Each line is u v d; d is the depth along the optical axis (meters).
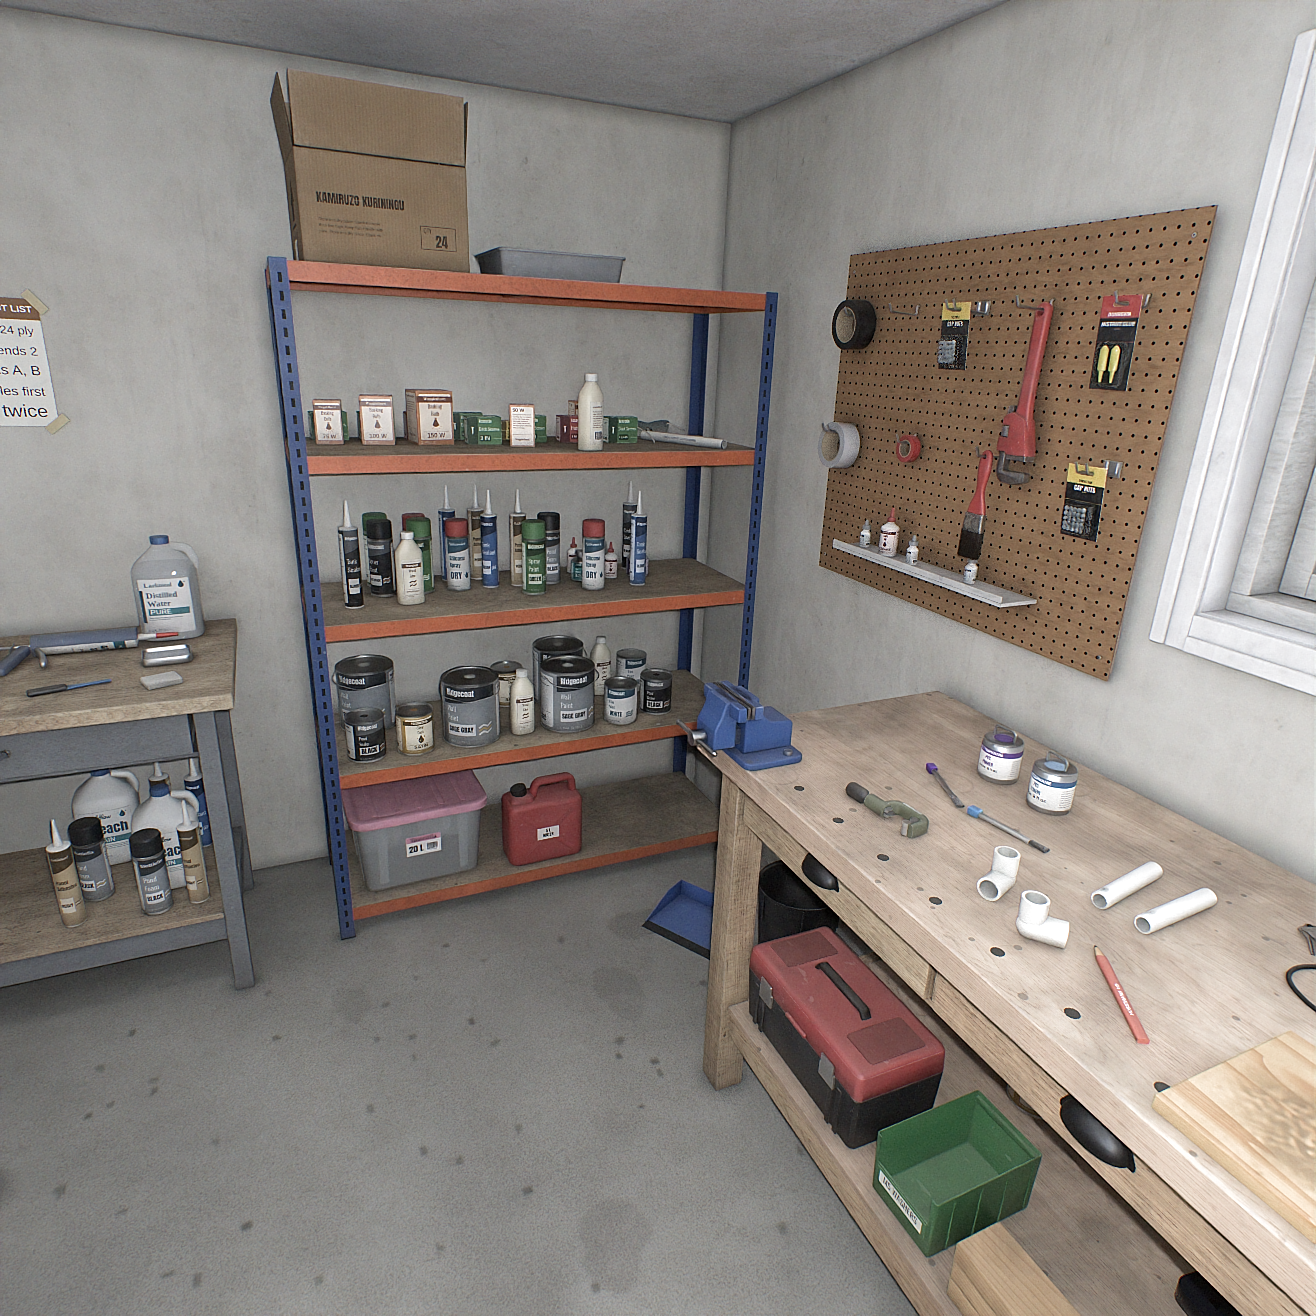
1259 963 1.139
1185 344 1.414
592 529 2.531
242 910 2.210
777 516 2.640
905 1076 1.582
